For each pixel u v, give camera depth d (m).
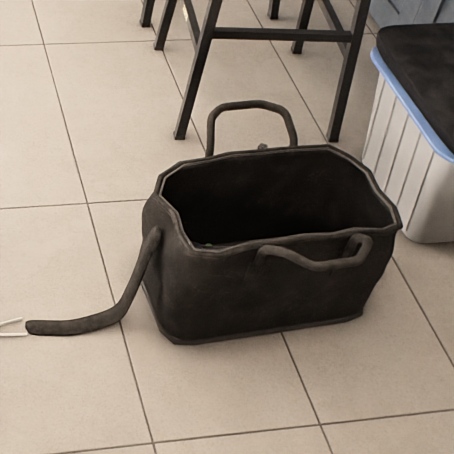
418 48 1.830
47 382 1.578
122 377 1.598
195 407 1.566
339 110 2.038
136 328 1.676
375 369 1.653
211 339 1.655
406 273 1.827
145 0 2.327
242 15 2.445
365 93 2.242
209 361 1.637
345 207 1.762
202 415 1.556
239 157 1.639
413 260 1.854
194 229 1.775
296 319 1.675
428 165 1.743
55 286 1.731
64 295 1.717
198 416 1.554
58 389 1.570
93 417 1.536
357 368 1.652
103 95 2.154
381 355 1.677
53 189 1.916
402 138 1.838
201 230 1.783
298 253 1.523
